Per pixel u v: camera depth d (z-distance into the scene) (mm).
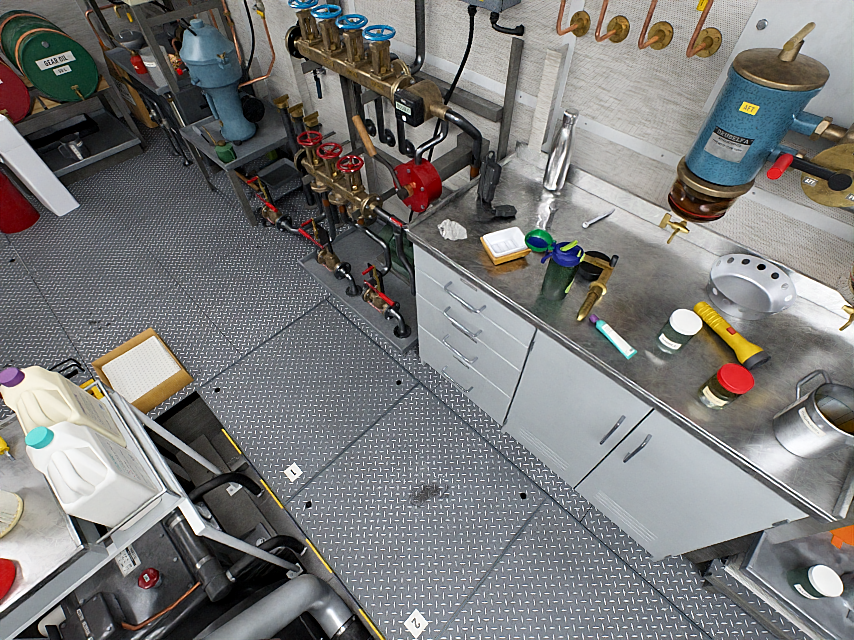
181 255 2479
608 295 1144
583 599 1457
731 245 1179
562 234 1288
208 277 2372
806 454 864
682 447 1016
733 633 1395
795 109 751
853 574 1097
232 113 2334
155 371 1931
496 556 1538
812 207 1023
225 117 2345
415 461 1746
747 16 906
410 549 1555
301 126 2189
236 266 2419
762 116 764
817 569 1035
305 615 1701
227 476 1800
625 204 1336
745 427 920
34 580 892
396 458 1754
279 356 2057
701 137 870
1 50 2733
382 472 1722
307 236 2110
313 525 1609
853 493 818
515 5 1244
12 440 1075
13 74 2473
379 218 2558
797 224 1066
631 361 1022
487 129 1593
